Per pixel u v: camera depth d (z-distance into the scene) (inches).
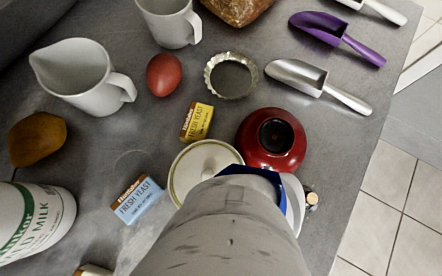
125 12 23.83
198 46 23.55
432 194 57.83
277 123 19.06
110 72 17.45
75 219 18.34
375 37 25.95
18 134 17.45
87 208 18.61
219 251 3.43
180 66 20.99
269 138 18.68
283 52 24.31
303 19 25.56
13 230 13.39
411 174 58.74
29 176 18.90
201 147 18.18
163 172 19.87
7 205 12.98
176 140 20.72
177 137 20.80
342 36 23.55
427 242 54.60
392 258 52.87
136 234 18.42
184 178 17.29
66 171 19.21
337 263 51.48
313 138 21.98
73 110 20.61
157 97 21.65
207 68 22.32
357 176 21.38
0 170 18.89
